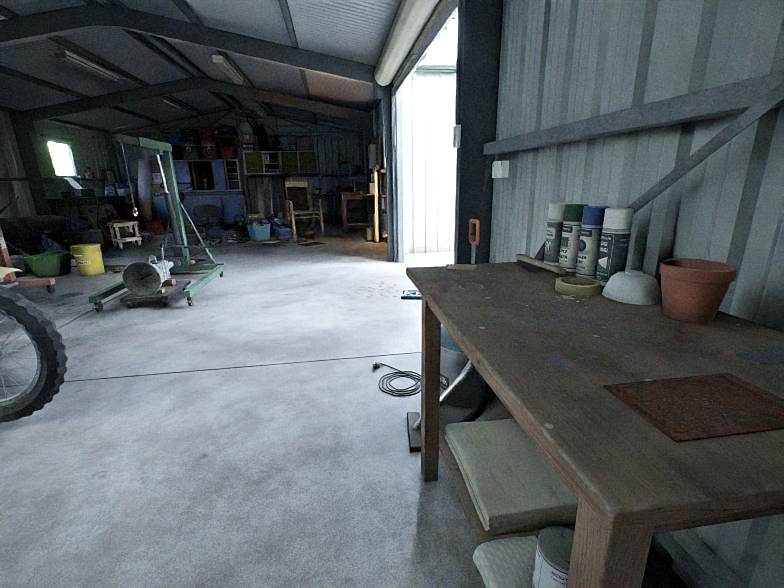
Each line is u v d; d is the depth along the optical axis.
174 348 2.635
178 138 9.329
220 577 1.096
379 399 1.967
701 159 0.853
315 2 3.408
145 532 1.243
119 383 2.185
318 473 1.478
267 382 2.159
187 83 6.899
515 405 0.513
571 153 1.435
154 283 3.635
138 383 2.180
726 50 0.860
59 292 4.103
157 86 6.852
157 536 1.228
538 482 1.110
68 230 6.454
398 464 1.515
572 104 1.412
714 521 0.437
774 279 0.793
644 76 1.109
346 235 7.904
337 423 1.780
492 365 0.600
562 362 0.603
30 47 4.835
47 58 5.204
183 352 2.569
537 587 0.869
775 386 0.524
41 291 4.158
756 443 0.415
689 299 0.737
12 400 1.769
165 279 3.769
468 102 2.003
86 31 4.751
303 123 10.104
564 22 1.430
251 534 1.228
